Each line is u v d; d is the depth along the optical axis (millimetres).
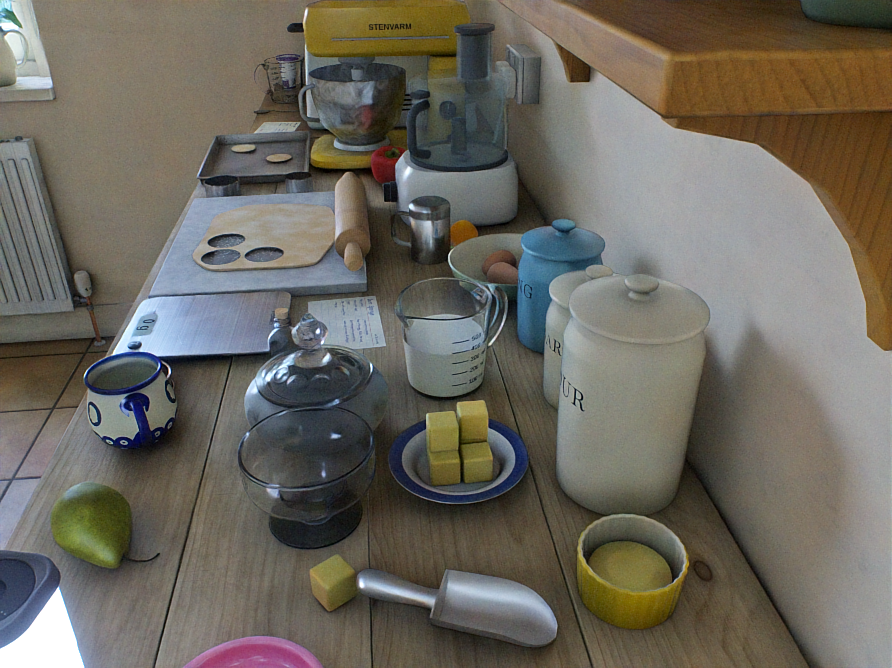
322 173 1648
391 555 691
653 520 662
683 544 637
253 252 1239
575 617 630
